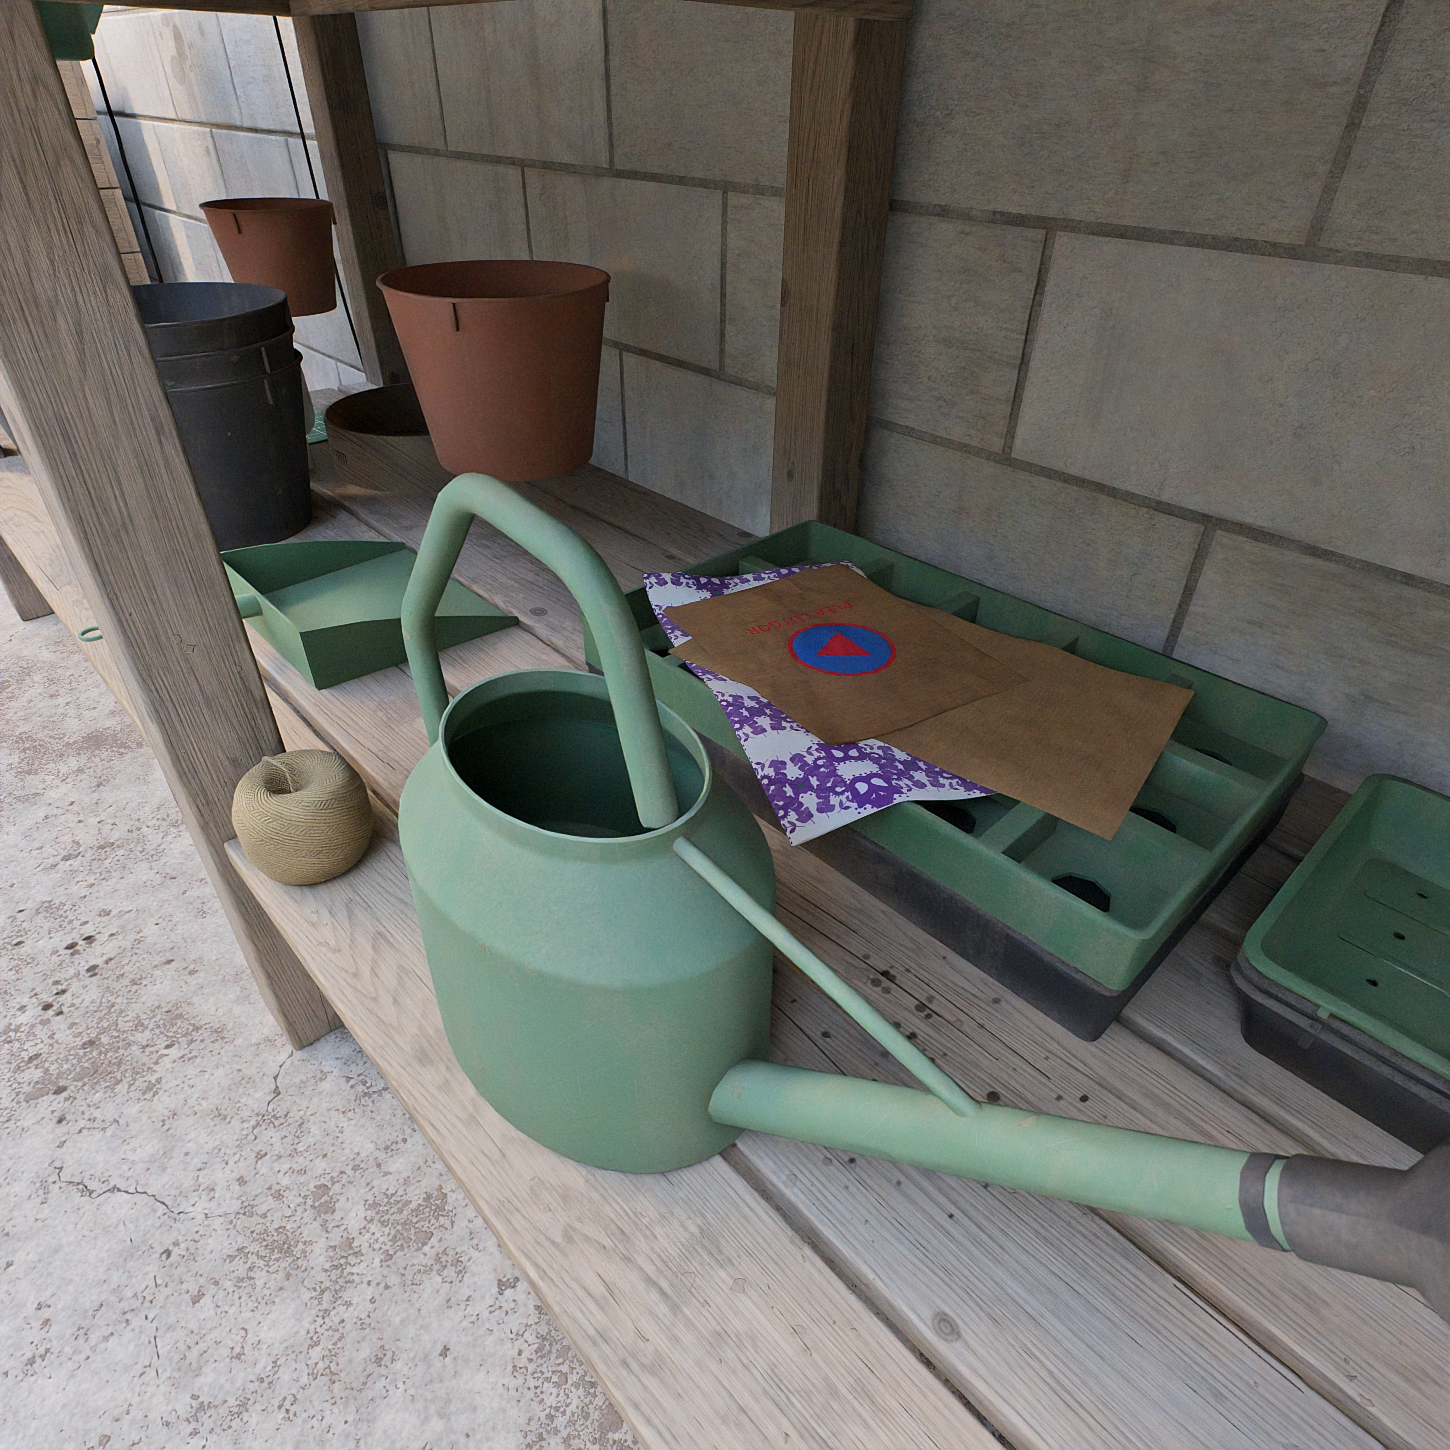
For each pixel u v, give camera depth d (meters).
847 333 0.861
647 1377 0.380
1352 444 0.655
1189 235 0.683
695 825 0.385
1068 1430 0.368
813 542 0.923
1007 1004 0.540
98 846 0.977
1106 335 0.751
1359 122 0.588
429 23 1.247
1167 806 0.620
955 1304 0.406
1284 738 0.662
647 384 1.200
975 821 0.608
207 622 0.567
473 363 0.889
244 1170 0.690
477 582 0.983
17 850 0.969
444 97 1.279
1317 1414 0.374
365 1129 0.719
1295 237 0.633
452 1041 0.489
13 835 0.988
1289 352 0.662
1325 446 0.668
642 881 0.373
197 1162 0.695
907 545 0.988
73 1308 0.611
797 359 0.887
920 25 0.762
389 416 1.361
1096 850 0.577
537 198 1.217
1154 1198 0.243
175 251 2.385
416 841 0.423
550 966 0.373
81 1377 0.579
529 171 1.206
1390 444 0.639
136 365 0.483
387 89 1.376
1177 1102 0.490
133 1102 0.734
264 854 0.577
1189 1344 0.394
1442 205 0.571
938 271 0.837
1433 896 0.586
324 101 1.354
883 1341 0.393
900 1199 0.444
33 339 0.449
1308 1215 0.209
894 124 0.786
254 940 0.694
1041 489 0.847
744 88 0.912
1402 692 0.694
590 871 0.372
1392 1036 0.437
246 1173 0.688
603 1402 0.573
